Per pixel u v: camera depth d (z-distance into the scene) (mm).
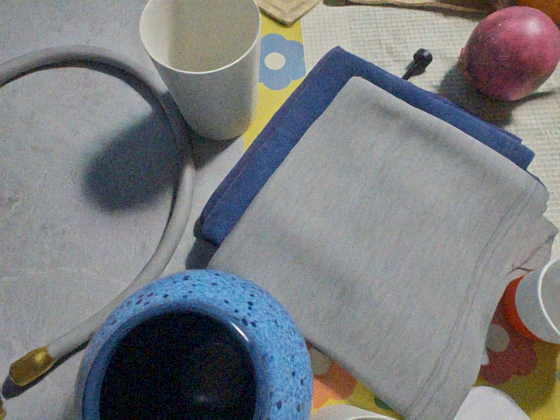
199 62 343
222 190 312
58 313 303
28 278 311
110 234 322
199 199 332
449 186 298
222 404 272
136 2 398
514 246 301
